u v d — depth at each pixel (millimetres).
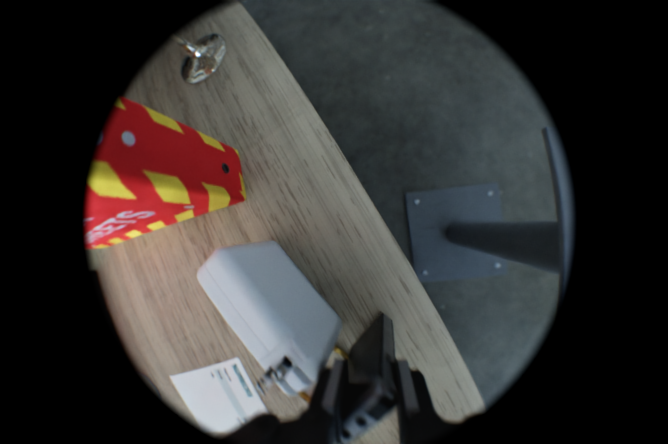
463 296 998
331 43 1165
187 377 223
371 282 174
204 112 217
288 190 192
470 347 982
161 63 241
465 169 1000
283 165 194
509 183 949
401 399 79
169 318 229
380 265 173
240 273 123
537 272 910
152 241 235
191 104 223
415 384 91
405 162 1069
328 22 1171
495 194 955
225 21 215
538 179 912
